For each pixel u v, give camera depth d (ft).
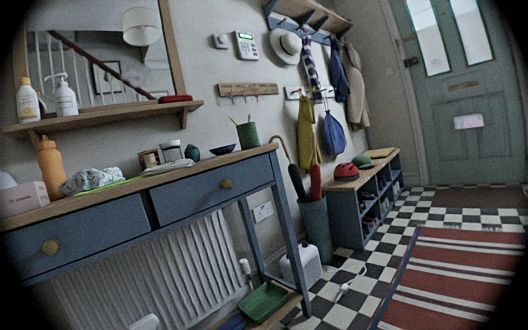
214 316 2.992
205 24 3.480
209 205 1.985
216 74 3.553
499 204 3.745
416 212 4.888
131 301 2.065
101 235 1.366
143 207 1.598
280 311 2.520
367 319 2.474
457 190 5.167
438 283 2.577
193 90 3.248
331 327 2.527
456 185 5.523
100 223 1.373
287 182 4.442
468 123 4.799
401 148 6.631
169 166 1.870
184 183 1.848
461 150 5.256
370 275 3.323
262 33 4.404
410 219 4.669
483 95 4.535
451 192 5.189
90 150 2.258
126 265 2.103
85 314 1.720
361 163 5.071
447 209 4.482
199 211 1.915
